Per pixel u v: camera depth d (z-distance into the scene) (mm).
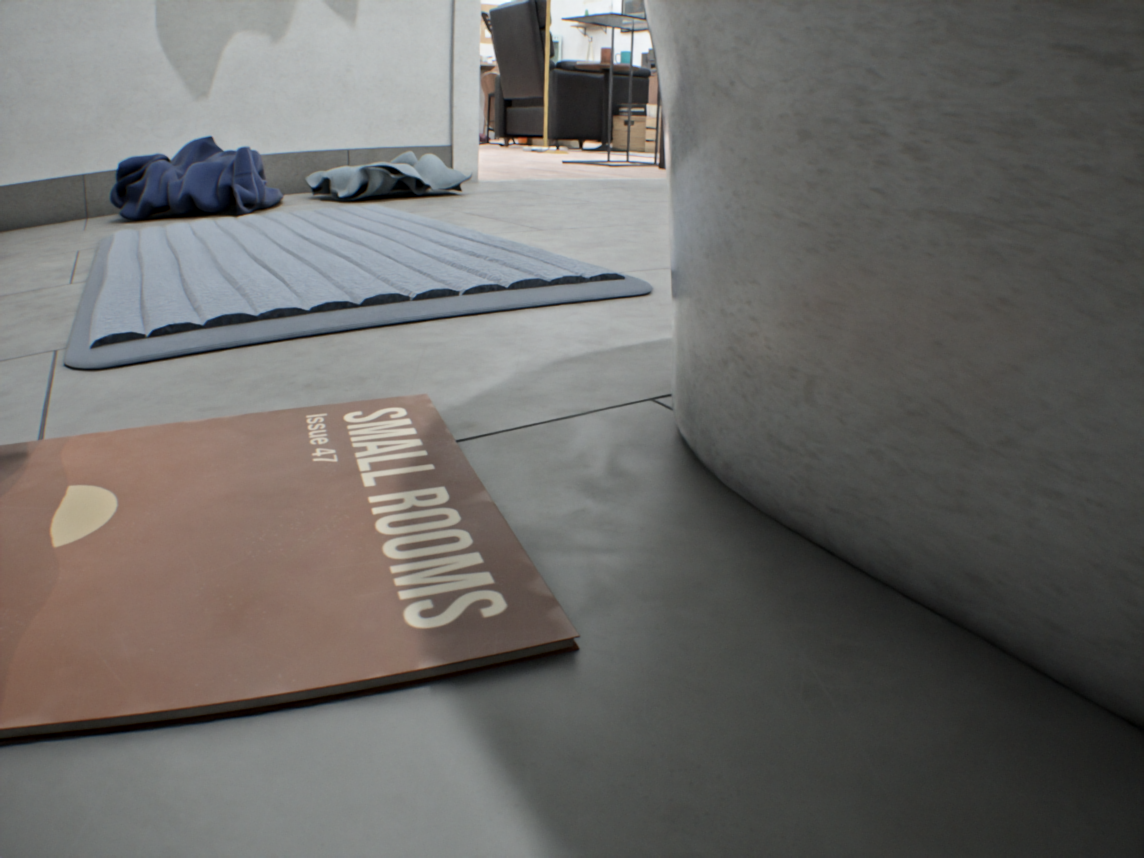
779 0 207
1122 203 144
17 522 242
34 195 1268
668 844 147
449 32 1677
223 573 225
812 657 207
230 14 1380
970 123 171
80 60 1235
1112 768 157
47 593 204
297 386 405
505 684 195
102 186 1349
